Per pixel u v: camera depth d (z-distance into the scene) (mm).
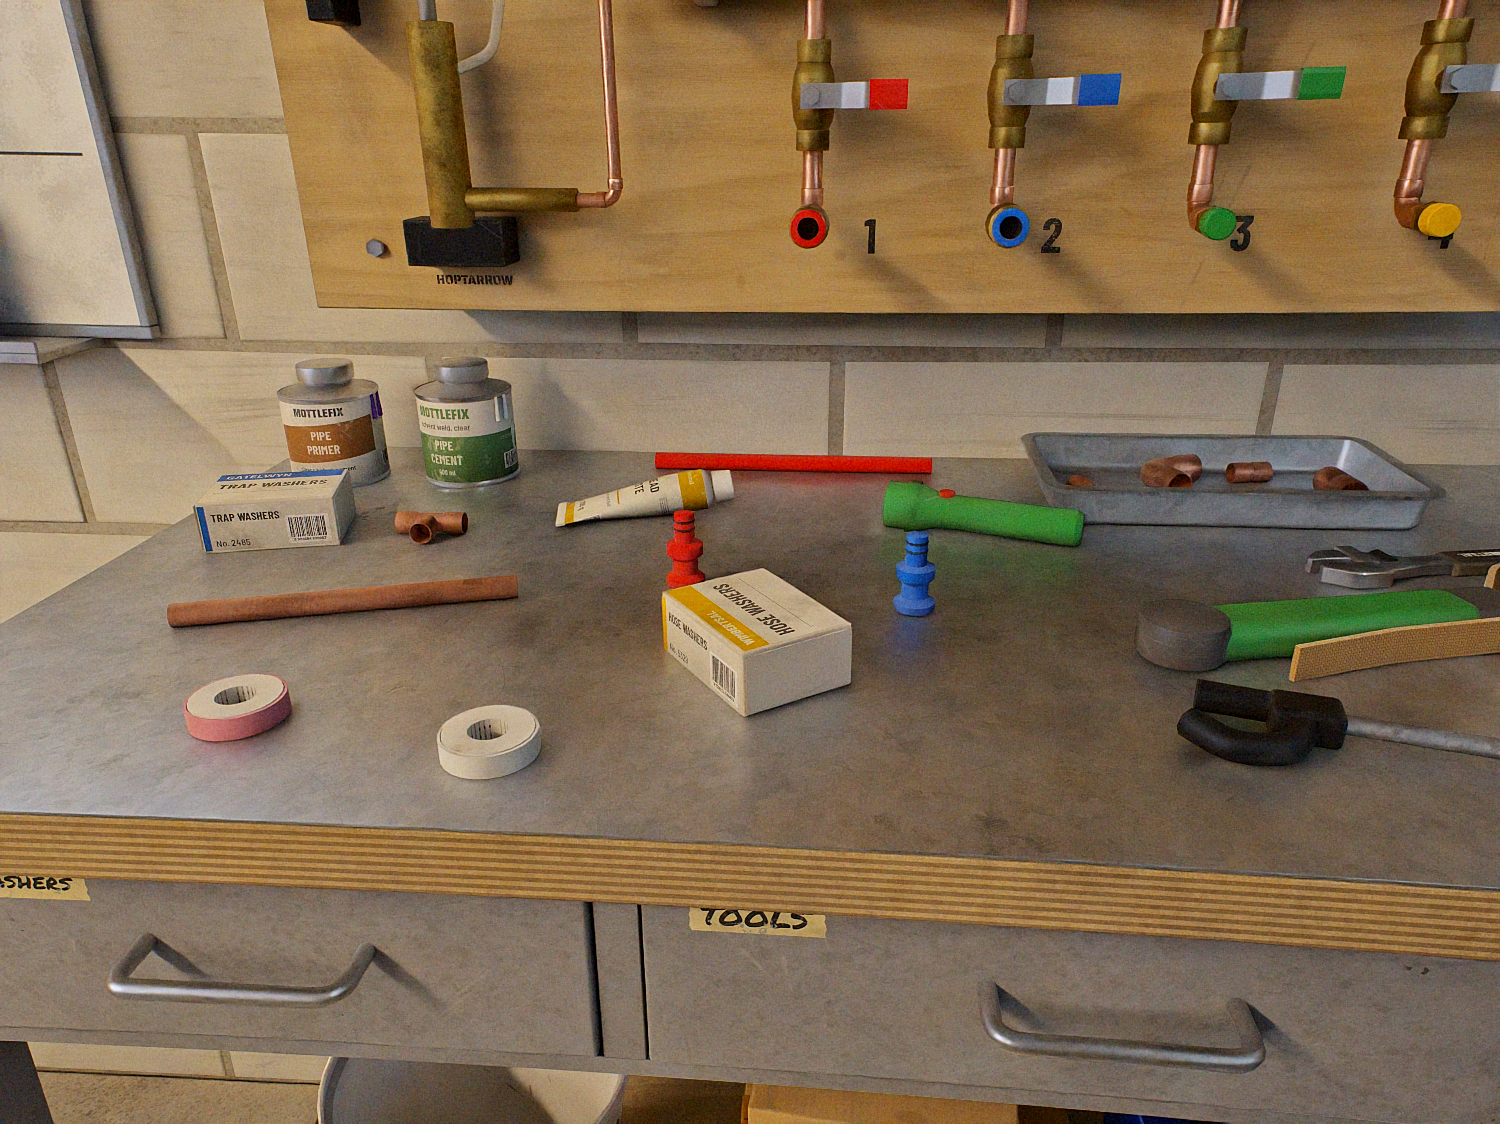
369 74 836
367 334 1056
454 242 840
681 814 511
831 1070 574
